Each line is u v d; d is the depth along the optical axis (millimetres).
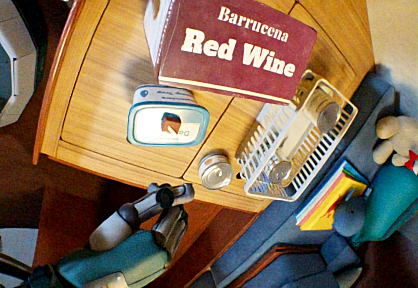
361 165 717
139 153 561
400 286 1234
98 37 386
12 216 1219
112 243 182
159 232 203
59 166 1144
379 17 493
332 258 945
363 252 1478
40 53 682
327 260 966
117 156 547
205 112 443
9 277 1223
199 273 1019
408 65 533
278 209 802
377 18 498
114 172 570
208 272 1012
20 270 143
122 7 370
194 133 464
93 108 462
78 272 159
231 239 921
